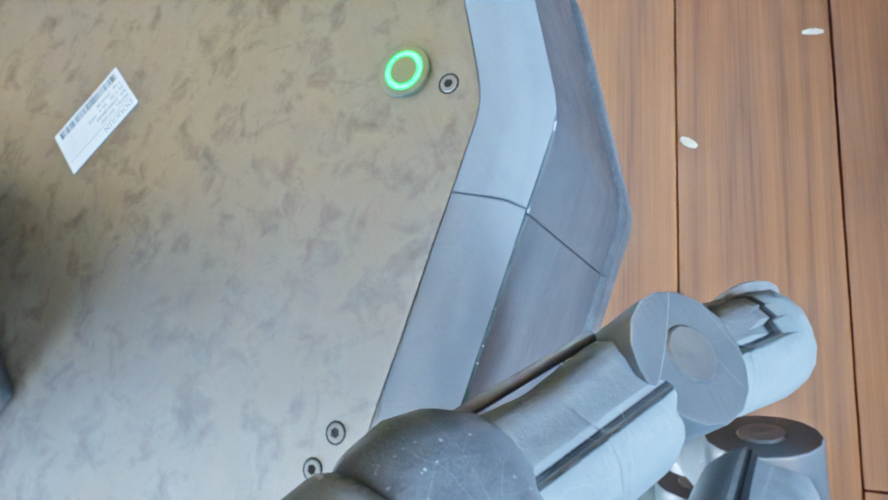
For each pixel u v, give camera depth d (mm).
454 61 244
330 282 244
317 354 239
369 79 258
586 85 379
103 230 299
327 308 242
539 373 89
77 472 272
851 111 425
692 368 87
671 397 83
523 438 74
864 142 418
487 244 227
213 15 302
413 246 234
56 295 301
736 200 440
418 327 227
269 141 271
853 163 417
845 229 412
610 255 377
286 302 250
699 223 446
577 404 81
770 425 111
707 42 473
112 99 316
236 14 296
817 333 404
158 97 304
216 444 248
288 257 254
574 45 374
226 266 265
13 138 341
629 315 90
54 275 305
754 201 436
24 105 344
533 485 68
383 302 233
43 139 331
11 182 333
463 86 240
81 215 307
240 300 259
